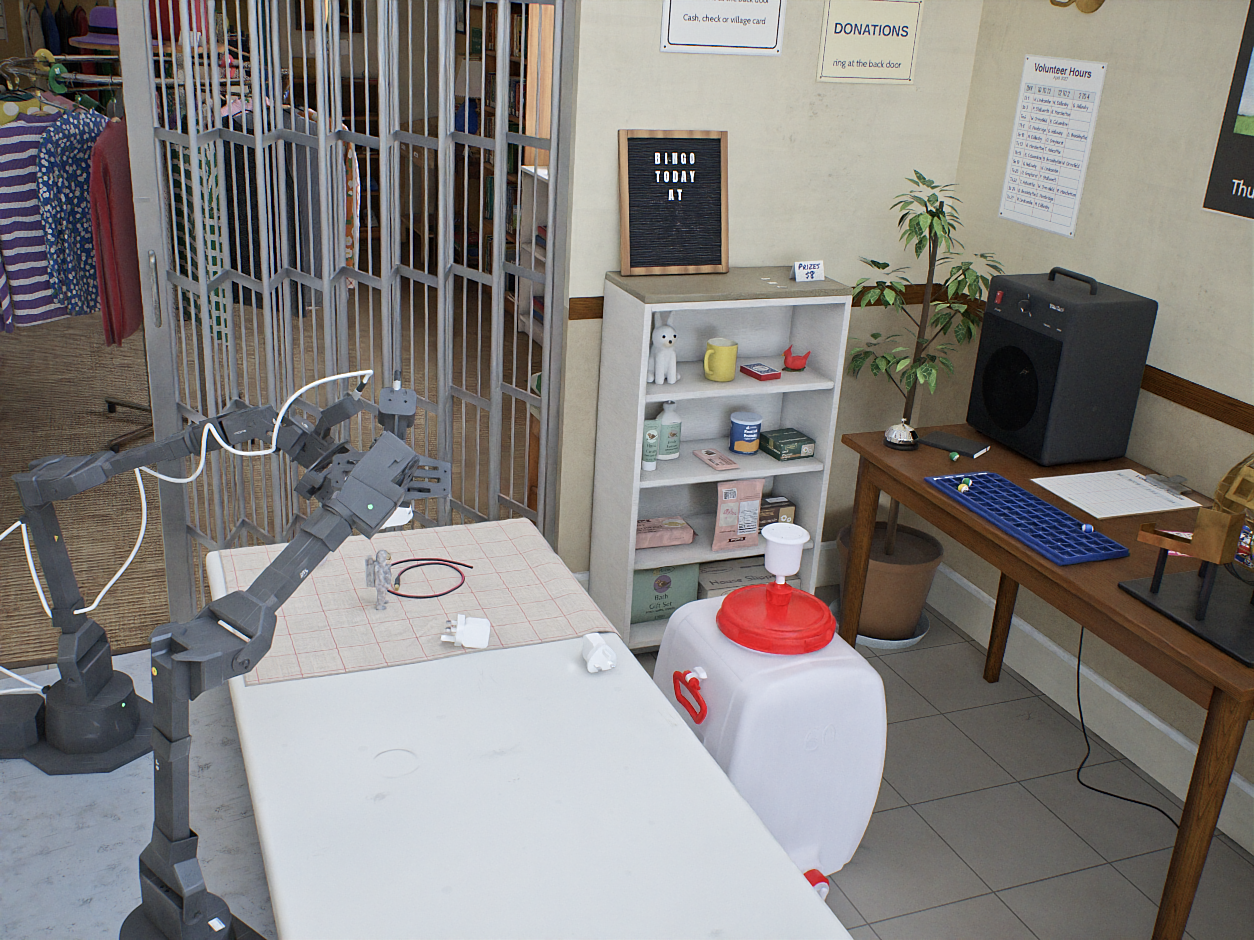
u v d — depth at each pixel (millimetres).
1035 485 2724
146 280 2849
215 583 2085
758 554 3388
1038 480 2744
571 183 3117
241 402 3015
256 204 4266
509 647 1936
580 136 3065
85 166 4040
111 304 3990
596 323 3266
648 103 3099
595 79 3027
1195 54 2717
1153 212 2863
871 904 2527
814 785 2471
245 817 1767
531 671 1875
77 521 4001
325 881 1422
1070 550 2369
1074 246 3106
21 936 1533
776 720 2378
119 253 3962
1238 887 2645
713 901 1427
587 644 1900
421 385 5507
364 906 1388
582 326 3254
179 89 4321
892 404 3726
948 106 3422
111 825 1735
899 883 2592
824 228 3417
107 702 1872
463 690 1815
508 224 6627
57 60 4526
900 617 3495
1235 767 2786
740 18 3103
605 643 1889
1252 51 2579
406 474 1491
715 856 1501
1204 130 2712
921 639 3584
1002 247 3357
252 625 1365
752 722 2359
